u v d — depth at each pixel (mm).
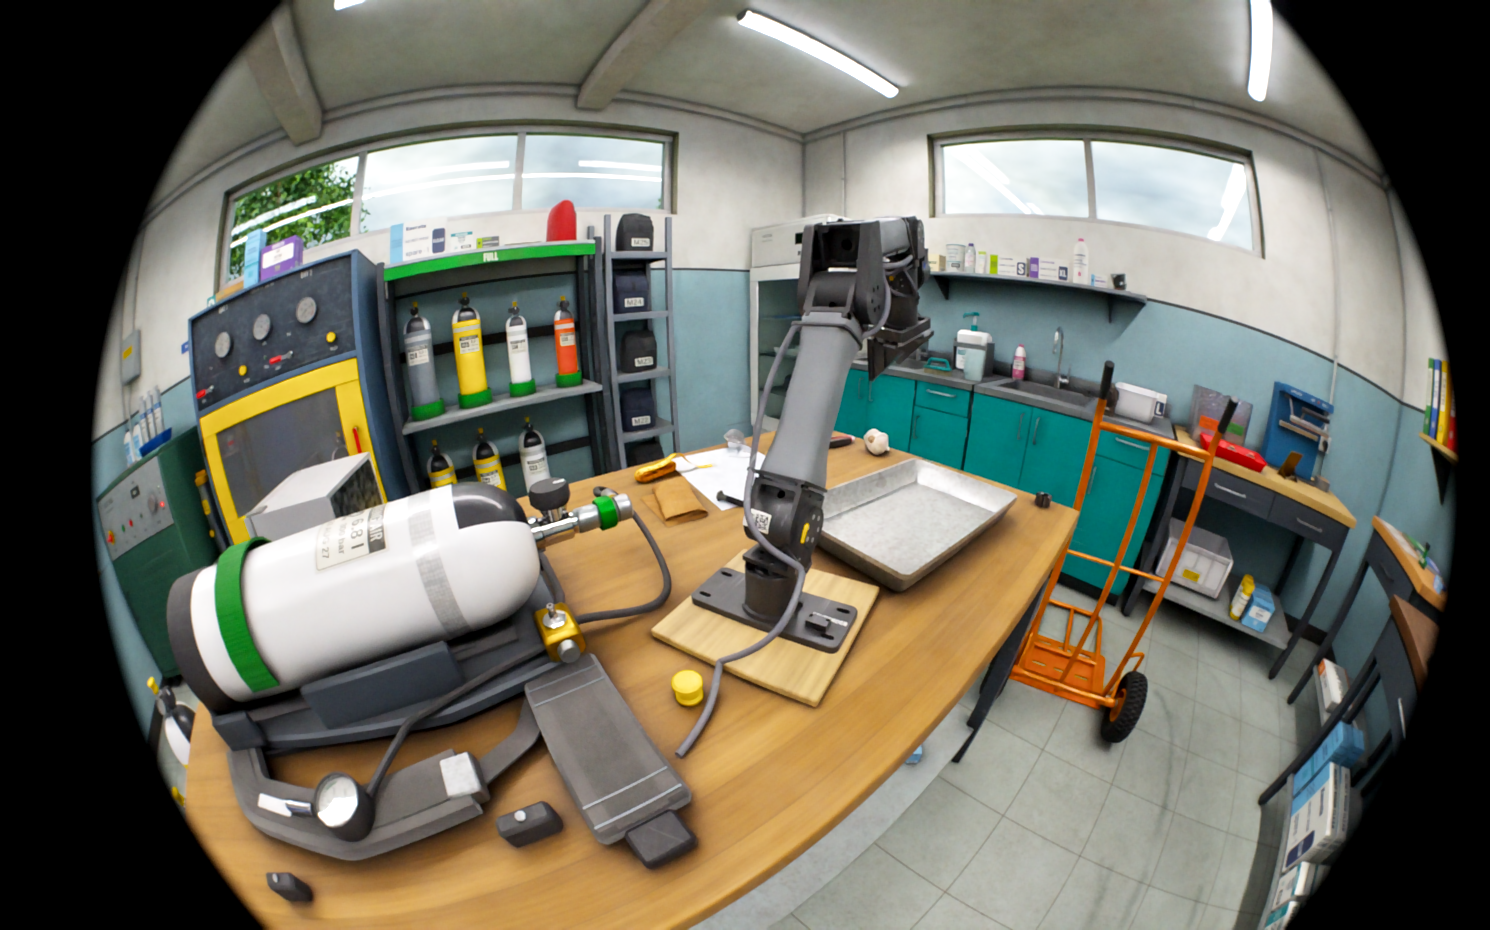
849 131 2573
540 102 1610
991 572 557
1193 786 640
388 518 289
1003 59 1272
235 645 125
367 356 1266
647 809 237
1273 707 693
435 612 295
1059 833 719
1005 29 1000
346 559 243
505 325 2043
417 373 1577
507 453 2273
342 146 916
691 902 185
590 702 327
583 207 2162
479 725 299
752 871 212
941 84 1731
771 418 3208
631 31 1153
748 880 205
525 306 2087
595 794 243
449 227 1610
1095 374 1907
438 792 197
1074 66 1079
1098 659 1299
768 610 447
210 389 562
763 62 1682
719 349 3089
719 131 2441
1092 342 1870
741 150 2612
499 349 2064
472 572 318
